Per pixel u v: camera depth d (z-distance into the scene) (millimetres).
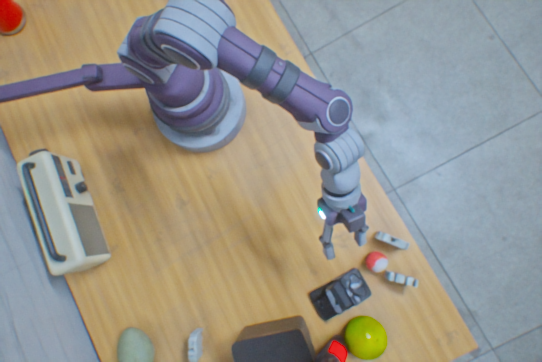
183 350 708
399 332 670
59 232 651
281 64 354
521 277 1317
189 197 744
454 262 1347
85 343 736
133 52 457
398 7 1488
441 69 1439
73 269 658
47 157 676
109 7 817
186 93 572
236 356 596
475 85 1417
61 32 823
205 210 737
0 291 616
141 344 672
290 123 740
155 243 740
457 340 658
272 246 714
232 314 706
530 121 1379
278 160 733
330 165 402
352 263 693
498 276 1325
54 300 718
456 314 663
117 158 772
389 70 1461
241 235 723
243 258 717
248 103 755
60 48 818
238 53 339
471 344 655
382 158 1421
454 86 1425
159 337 716
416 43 1462
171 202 747
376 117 1443
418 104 1432
